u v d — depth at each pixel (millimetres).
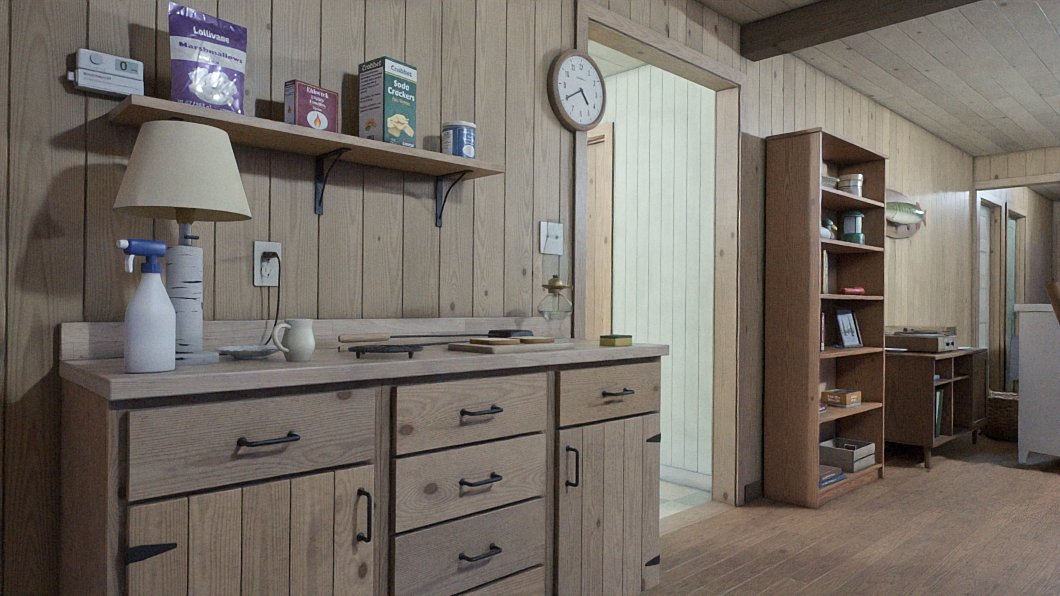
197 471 1204
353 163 1912
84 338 1451
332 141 1656
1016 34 3450
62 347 1424
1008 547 2822
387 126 1799
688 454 3722
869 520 3157
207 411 1215
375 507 1475
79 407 1300
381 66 1801
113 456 1132
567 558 1867
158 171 1302
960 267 6033
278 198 1763
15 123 1385
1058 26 3346
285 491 1315
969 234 6227
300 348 1438
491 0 2259
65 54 1444
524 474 1754
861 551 2759
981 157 6244
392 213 2000
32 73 1404
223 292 1670
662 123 3868
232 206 1369
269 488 1294
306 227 1816
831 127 4128
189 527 1196
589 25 2638
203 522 1212
